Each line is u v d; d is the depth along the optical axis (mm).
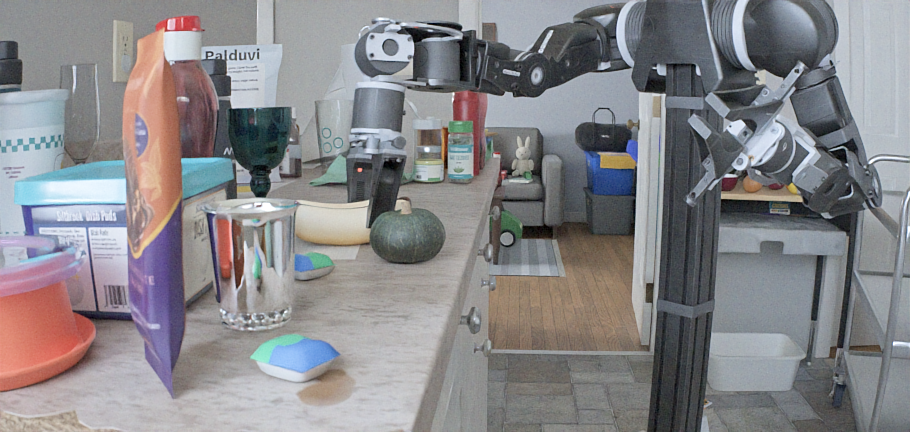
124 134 402
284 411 379
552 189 5675
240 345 482
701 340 1041
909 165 2963
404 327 527
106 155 1157
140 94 361
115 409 368
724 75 909
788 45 839
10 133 576
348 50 1721
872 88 2923
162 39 357
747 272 3014
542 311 3836
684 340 1026
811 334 2925
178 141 377
